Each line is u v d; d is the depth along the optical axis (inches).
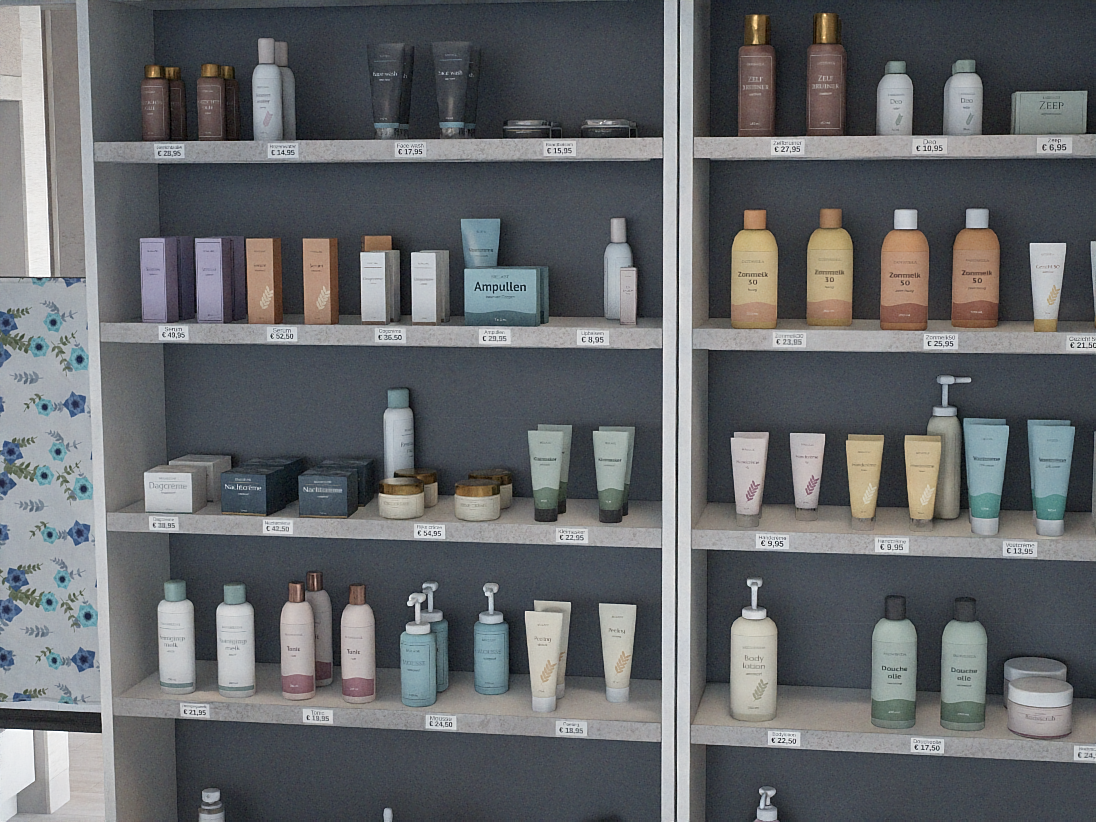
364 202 114.07
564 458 108.64
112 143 106.35
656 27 109.68
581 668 115.33
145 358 114.68
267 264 107.10
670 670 104.41
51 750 213.41
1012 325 104.88
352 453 116.19
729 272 110.71
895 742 102.73
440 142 103.02
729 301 110.92
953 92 99.42
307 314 107.07
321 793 119.38
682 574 103.61
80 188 331.52
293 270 115.39
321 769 119.17
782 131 109.15
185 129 110.57
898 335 99.96
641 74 110.17
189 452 118.07
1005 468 109.31
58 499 145.67
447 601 116.31
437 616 111.59
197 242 107.73
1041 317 100.13
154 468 110.66
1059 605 109.74
